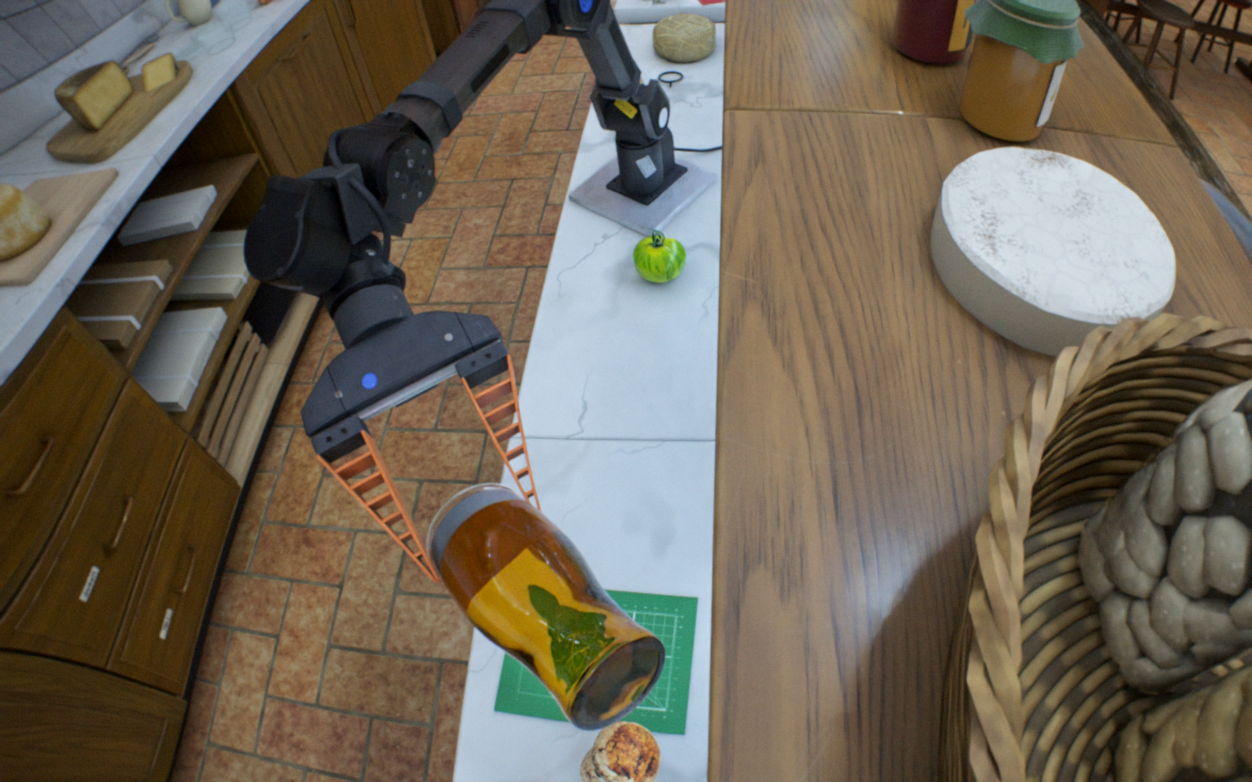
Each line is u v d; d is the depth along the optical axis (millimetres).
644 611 645
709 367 815
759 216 360
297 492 1698
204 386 1441
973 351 307
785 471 273
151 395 1377
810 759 210
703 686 605
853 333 313
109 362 1093
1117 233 312
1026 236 308
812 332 314
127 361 1172
